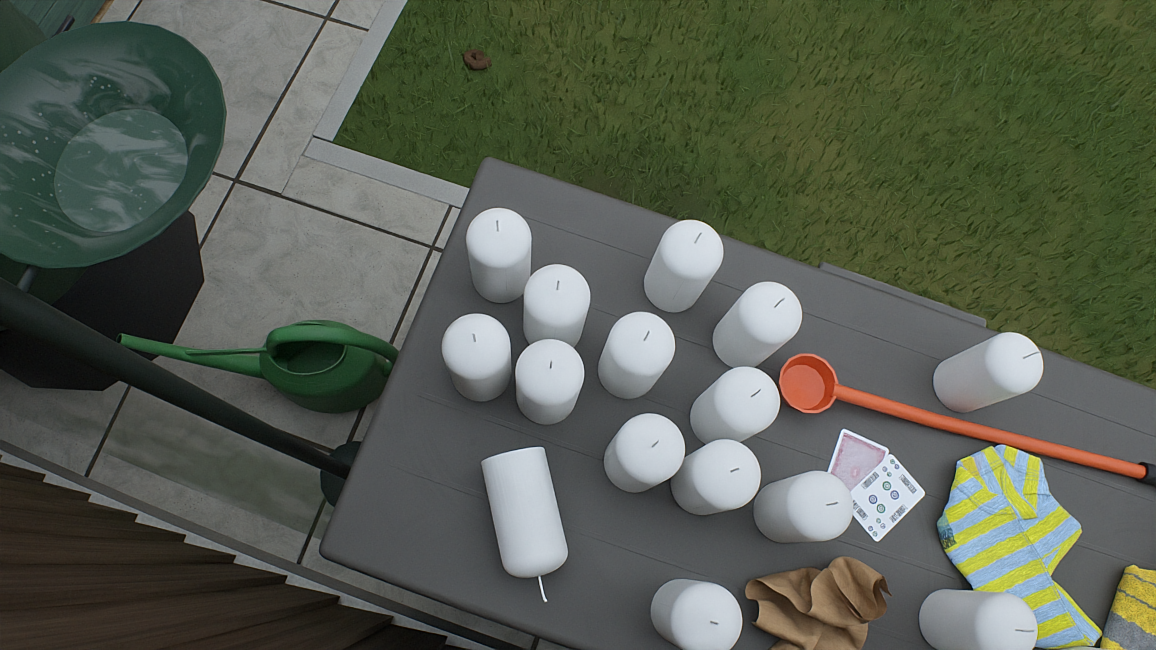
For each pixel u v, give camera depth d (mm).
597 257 909
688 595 683
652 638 782
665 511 824
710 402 762
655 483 727
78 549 751
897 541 830
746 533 822
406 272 1501
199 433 1377
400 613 1182
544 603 786
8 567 604
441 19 1691
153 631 571
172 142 485
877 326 907
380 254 1509
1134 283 1611
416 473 817
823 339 897
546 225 918
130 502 1242
